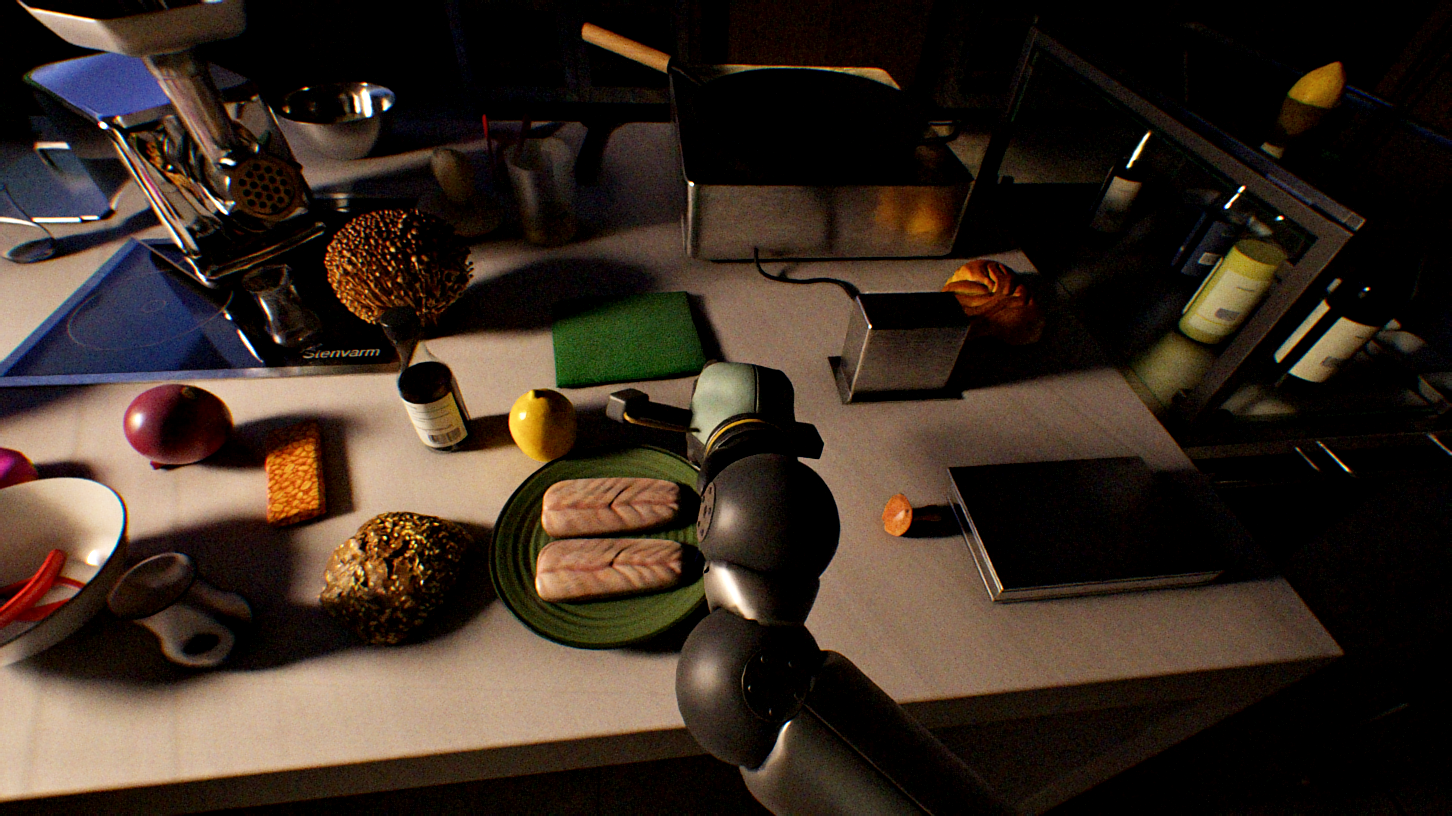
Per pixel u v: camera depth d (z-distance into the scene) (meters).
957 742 1.077
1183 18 4.113
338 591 0.482
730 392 0.413
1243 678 0.536
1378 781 1.310
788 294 0.835
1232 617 0.538
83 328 0.704
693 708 0.277
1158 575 0.532
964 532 0.575
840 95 1.028
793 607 0.291
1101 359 0.777
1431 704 1.095
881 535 0.576
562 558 0.510
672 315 0.771
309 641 0.478
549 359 0.718
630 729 0.448
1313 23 4.237
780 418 0.414
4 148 0.990
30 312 0.722
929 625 0.517
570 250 0.879
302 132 0.969
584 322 0.748
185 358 0.680
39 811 0.420
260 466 0.590
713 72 1.064
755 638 0.279
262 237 0.755
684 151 0.838
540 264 0.851
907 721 0.289
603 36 0.957
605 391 0.687
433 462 0.605
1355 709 1.412
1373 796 1.288
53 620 0.422
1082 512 0.574
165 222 0.683
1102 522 0.567
